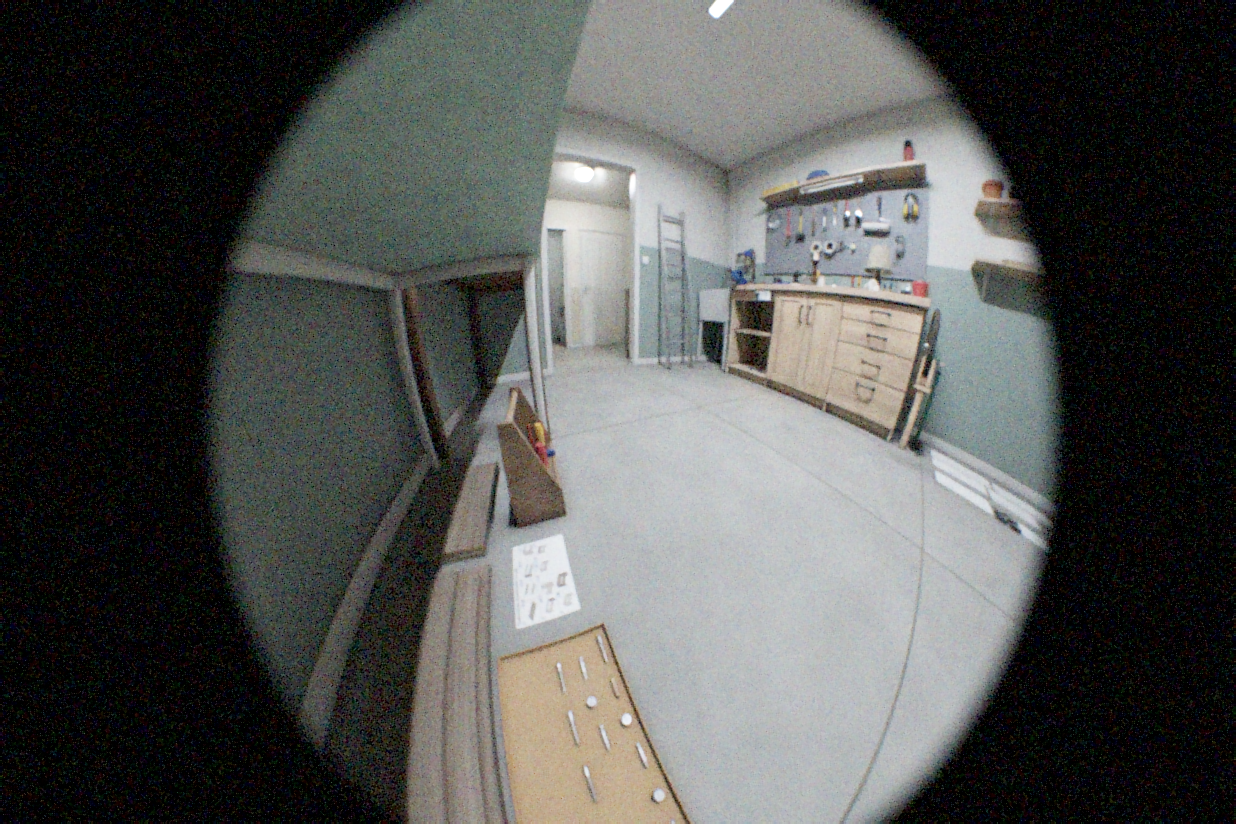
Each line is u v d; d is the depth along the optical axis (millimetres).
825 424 1205
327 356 256
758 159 1684
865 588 330
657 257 2217
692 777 143
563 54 79
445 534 467
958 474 531
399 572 356
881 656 194
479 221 355
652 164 1772
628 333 2827
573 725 203
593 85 1004
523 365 2007
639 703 244
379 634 219
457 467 787
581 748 179
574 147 1424
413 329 613
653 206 1973
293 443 159
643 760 165
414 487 611
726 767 146
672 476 803
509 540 527
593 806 111
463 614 308
